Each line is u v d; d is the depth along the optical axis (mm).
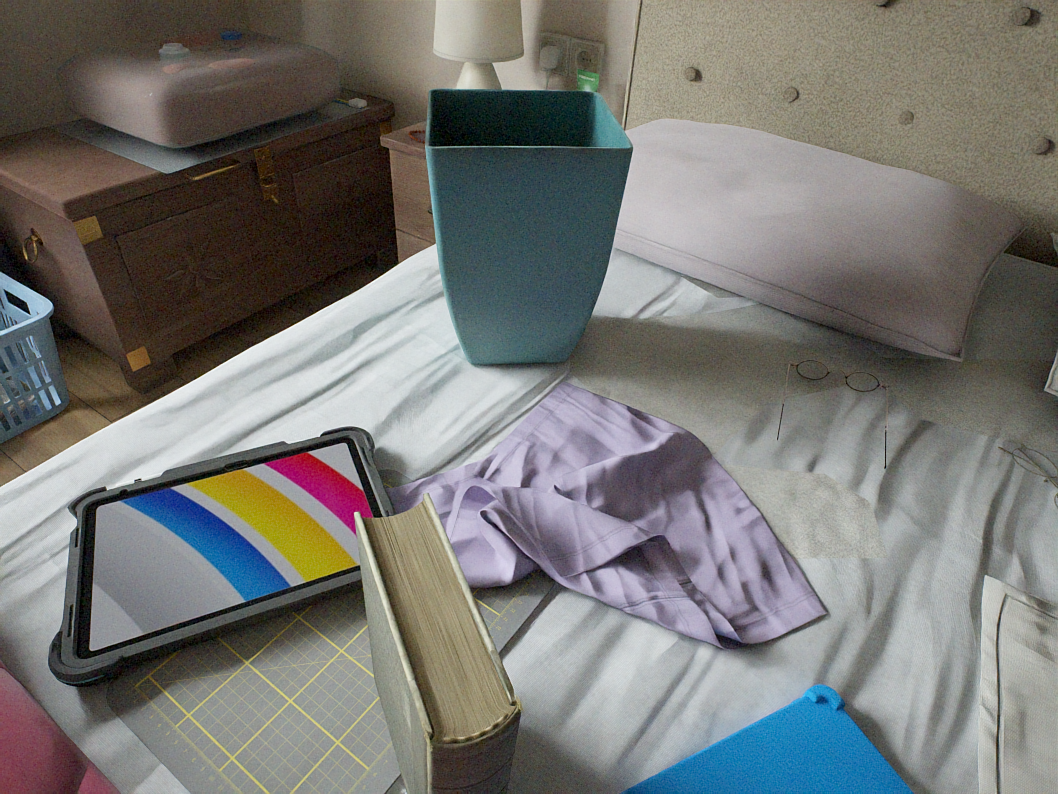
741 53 1278
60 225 1408
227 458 670
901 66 1146
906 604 594
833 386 836
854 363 875
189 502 626
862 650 557
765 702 519
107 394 1643
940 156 1175
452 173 645
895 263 844
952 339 788
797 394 820
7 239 1648
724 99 1339
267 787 455
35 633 537
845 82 1203
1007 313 994
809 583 607
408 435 734
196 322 1685
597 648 548
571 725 499
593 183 665
